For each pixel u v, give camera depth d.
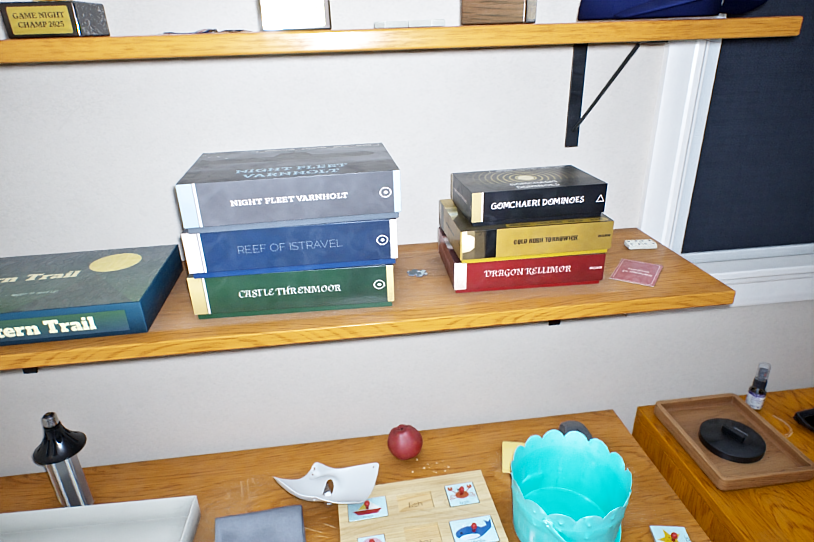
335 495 0.973
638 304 0.771
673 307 0.781
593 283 0.818
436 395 1.144
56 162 0.863
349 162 0.739
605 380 1.187
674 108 0.943
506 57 0.887
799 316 1.185
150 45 0.562
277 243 0.709
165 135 0.867
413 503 0.968
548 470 0.983
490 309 0.754
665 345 1.169
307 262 0.725
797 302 1.169
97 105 0.837
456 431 1.146
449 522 0.920
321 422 1.133
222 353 1.038
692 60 0.919
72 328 0.703
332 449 1.107
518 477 0.944
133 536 0.923
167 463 1.084
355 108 0.889
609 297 0.777
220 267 0.712
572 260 0.795
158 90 0.840
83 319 0.700
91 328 0.706
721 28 0.631
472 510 0.942
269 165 0.736
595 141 0.964
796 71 0.991
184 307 0.785
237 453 1.104
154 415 1.074
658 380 1.206
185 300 0.805
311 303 0.753
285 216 0.692
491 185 0.781
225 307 0.743
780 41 0.965
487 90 0.904
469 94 0.903
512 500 0.975
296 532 0.910
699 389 1.233
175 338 0.705
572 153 0.968
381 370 1.101
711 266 1.110
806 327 1.200
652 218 1.022
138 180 0.890
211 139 0.879
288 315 0.754
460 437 1.129
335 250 0.724
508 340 1.111
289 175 0.682
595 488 0.955
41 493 1.021
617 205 1.020
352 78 0.869
